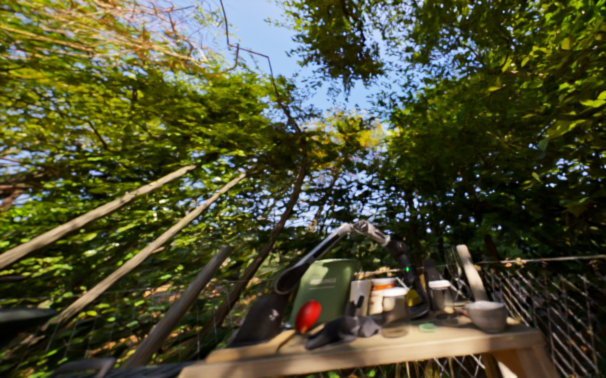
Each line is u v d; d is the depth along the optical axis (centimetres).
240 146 218.4
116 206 138.3
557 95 93.2
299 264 47.4
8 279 68.9
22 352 77.4
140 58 206.2
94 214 128.7
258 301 39.6
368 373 102.0
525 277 121.3
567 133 163.9
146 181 200.3
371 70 282.3
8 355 84.1
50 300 133.0
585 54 65.6
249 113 249.6
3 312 42.4
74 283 143.0
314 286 57.4
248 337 34.7
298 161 208.8
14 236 132.0
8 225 133.1
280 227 154.8
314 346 32.7
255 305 39.0
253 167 211.7
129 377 35.0
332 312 52.4
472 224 132.4
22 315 43.4
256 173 214.9
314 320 44.9
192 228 154.7
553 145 77.2
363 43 253.1
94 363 33.5
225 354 31.1
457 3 267.3
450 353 30.8
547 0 260.8
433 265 67.7
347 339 35.8
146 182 200.3
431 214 173.6
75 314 99.6
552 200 88.7
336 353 30.7
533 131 131.5
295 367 29.3
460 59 138.9
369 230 68.4
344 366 29.4
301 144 254.7
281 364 29.5
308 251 147.1
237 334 34.9
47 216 143.5
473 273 86.7
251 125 232.7
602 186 68.5
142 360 62.0
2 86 165.7
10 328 41.4
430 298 54.0
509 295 128.4
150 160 213.5
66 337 84.6
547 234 77.4
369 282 58.4
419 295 55.4
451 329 37.5
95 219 128.2
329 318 51.2
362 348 31.5
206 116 225.3
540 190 95.2
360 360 30.0
